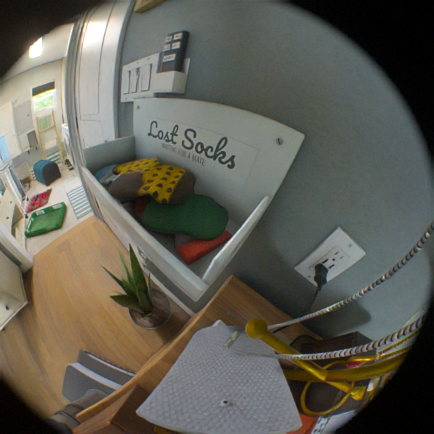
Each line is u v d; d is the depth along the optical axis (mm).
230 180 206
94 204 1233
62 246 1072
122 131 334
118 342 710
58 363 403
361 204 98
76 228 1249
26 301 525
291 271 227
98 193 208
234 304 260
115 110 287
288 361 175
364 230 105
